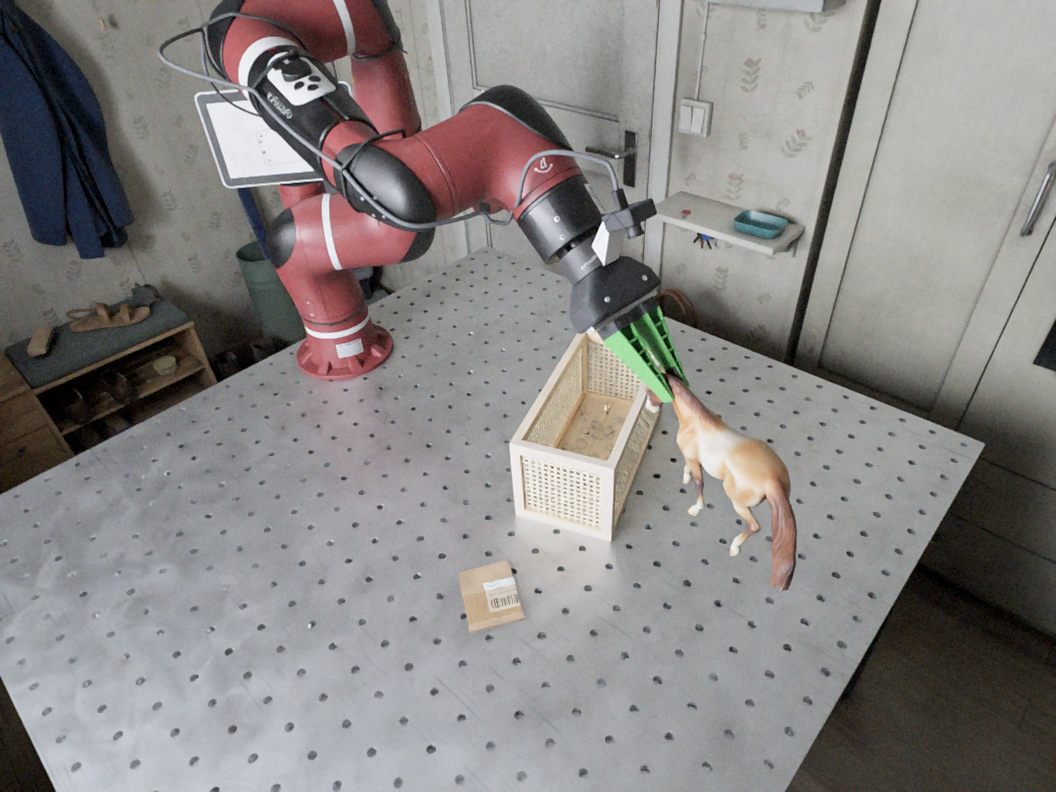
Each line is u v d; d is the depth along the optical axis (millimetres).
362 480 1186
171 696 892
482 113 649
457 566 1033
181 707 880
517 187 659
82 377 2551
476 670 900
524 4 1927
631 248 2071
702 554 1028
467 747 823
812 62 1453
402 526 1100
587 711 850
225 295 2853
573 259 669
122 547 1094
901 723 1640
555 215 653
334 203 1185
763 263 1773
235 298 2891
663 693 864
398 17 2302
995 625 1828
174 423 1333
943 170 1404
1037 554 1658
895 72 1373
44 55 2036
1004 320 1453
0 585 1046
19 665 946
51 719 876
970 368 1552
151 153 2430
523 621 954
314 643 943
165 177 2496
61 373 2211
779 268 1748
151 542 1099
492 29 2055
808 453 1185
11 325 2335
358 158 636
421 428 1286
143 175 2440
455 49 2187
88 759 834
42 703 893
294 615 979
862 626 923
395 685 889
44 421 2241
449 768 805
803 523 1065
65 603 1015
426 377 1411
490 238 2551
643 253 2051
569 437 1235
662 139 1791
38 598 1024
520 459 1021
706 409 662
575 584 998
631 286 675
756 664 888
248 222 2795
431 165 626
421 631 949
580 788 781
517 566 1028
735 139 1661
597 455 1195
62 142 2087
